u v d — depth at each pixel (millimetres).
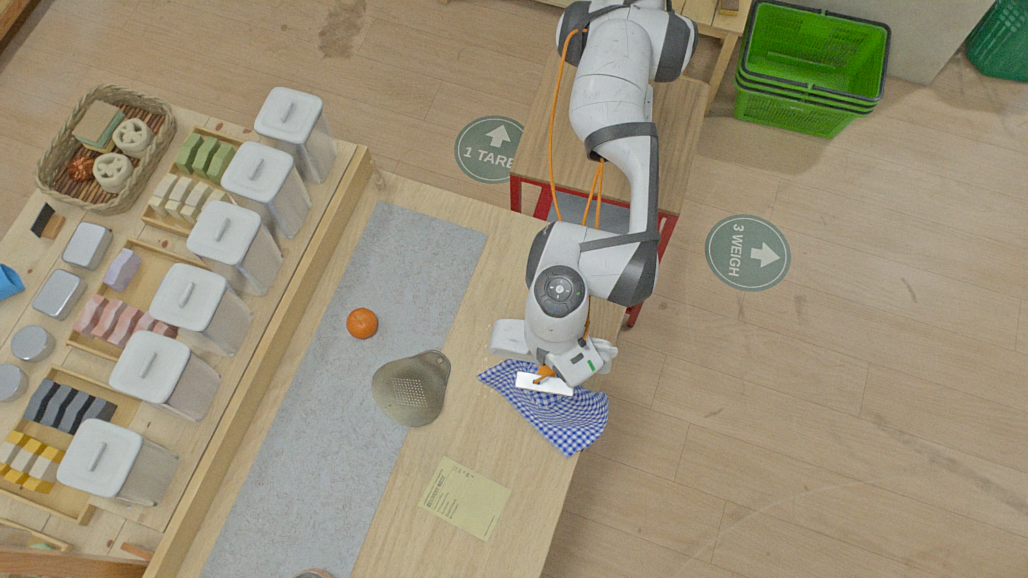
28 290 1761
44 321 1731
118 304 1679
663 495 2319
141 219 1794
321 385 1559
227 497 1480
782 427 2390
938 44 2678
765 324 2519
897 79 2874
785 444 2370
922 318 2517
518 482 1480
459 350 1583
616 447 2376
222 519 1464
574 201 2421
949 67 2890
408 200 1718
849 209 2672
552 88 1919
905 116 2812
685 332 2513
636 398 2433
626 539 2274
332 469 1495
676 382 2451
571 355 1140
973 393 2420
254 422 1534
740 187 2713
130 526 1559
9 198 2750
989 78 2868
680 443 2377
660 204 1790
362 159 1661
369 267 1656
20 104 2903
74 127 1877
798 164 2744
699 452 2366
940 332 2498
